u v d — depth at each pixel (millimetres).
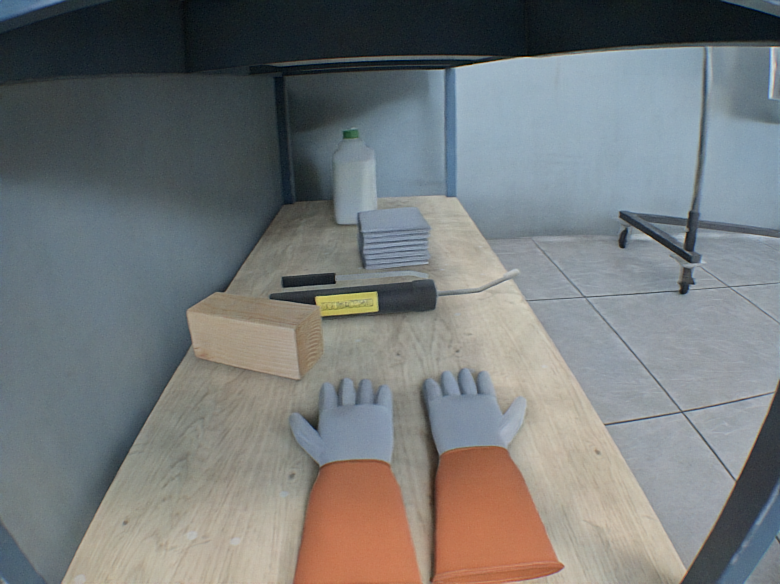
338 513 458
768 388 945
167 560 411
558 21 598
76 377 509
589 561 405
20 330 410
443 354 790
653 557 395
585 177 1952
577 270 1681
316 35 731
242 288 1062
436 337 842
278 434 611
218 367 762
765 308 1324
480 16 729
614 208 2008
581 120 1861
